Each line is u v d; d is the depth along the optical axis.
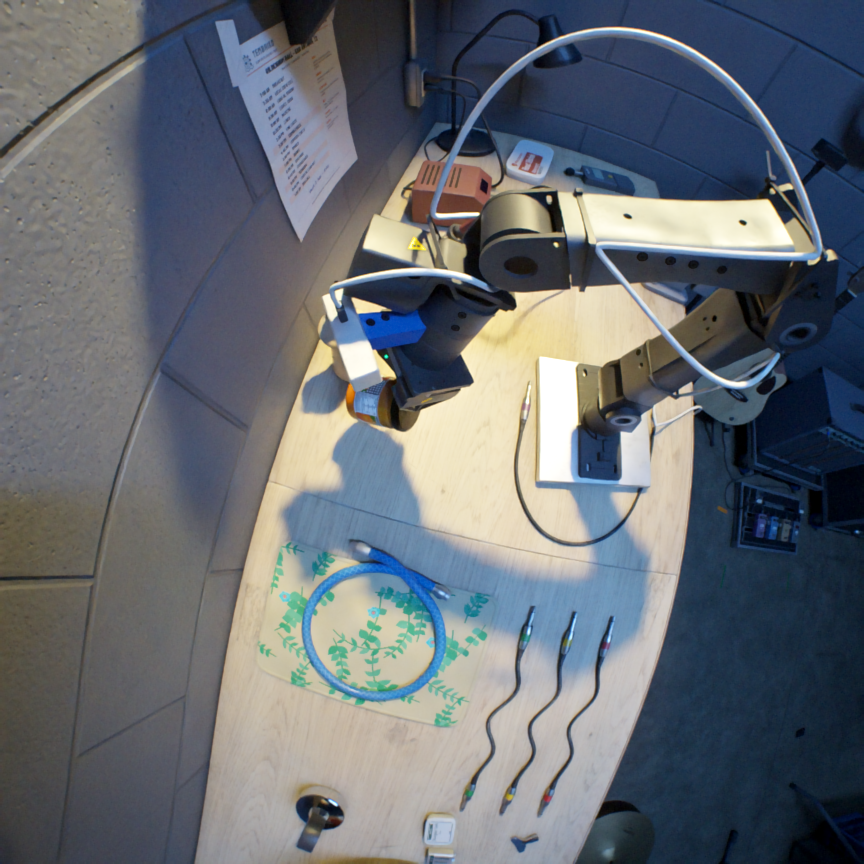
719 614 1.242
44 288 0.133
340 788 0.396
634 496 0.538
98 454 0.213
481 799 0.389
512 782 0.398
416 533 0.529
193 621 0.377
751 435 1.321
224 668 0.458
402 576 0.482
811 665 1.083
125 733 0.225
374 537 0.527
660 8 0.364
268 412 0.511
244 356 0.410
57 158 0.107
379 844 0.357
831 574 1.231
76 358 0.174
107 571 0.228
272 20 0.191
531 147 0.771
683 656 1.197
